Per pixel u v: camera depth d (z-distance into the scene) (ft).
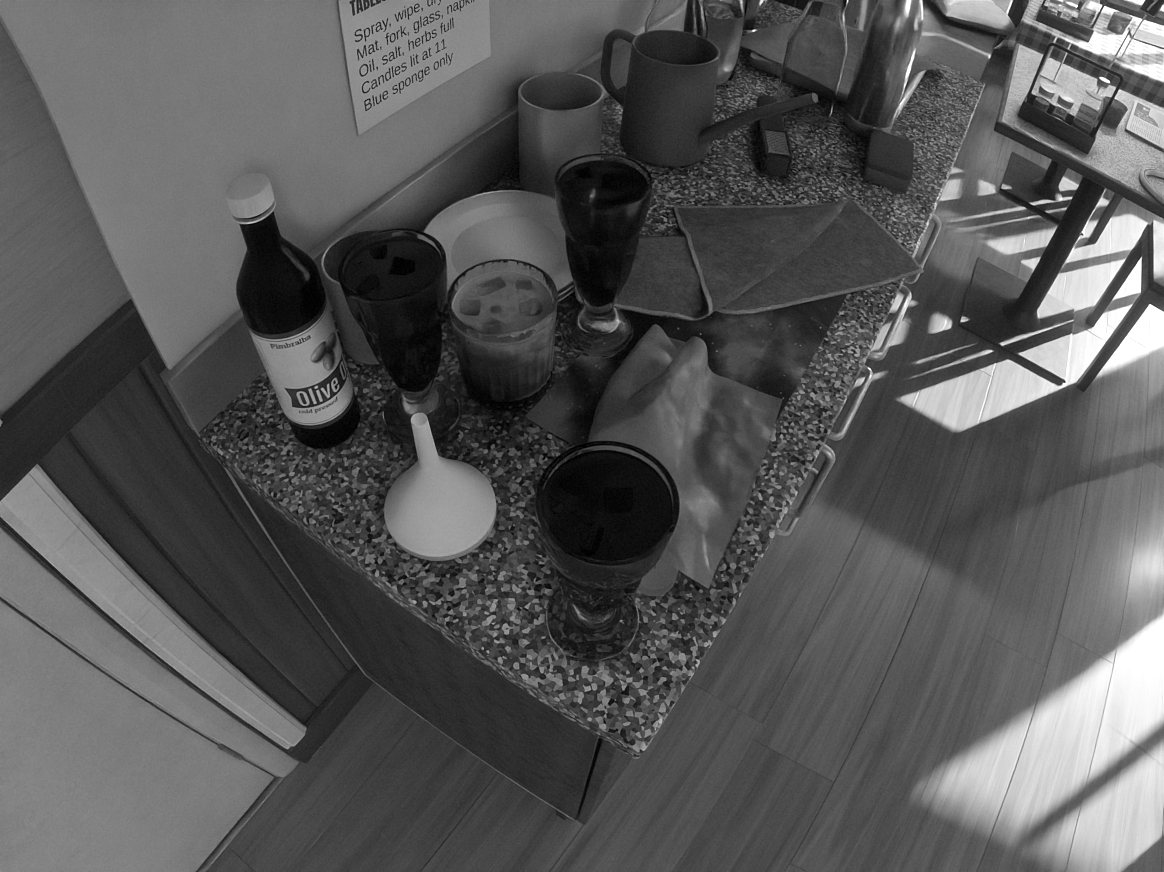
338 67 1.998
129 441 2.059
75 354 1.698
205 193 1.810
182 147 1.662
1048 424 6.110
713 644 4.844
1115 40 6.541
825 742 4.414
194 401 2.098
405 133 2.425
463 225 2.693
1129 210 8.619
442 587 1.914
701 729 4.479
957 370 6.460
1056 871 3.749
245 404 2.251
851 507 5.531
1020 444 5.956
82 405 1.762
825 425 2.286
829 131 3.396
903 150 3.169
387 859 3.859
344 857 3.836
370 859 3.847
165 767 2.963
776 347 2.471
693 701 4.596
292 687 3.734
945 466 5.790
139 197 1.616
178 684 2.765
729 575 1.965
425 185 2.622
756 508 2.095
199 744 3.172
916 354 6.555
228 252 1.995
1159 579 5.097
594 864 3.921
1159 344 6.911
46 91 1.240
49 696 2.123
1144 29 6.942
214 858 3.705
